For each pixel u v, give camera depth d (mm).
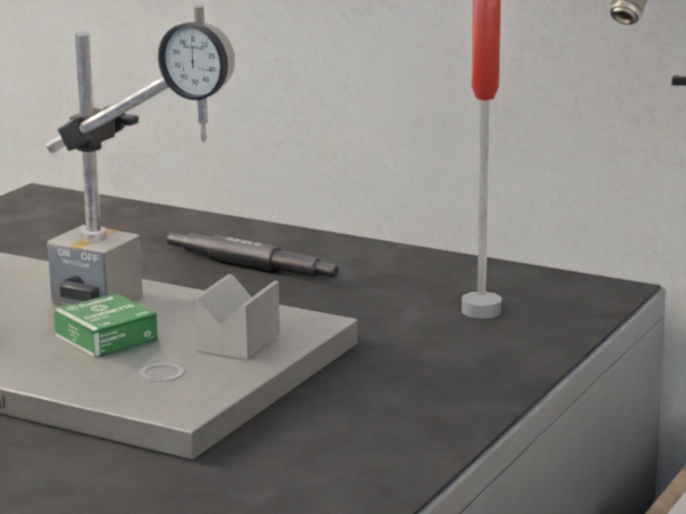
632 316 1530
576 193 1636
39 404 1317
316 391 1374
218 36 1316
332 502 1196
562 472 1421
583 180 1629
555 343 1464
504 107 1646
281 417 1329
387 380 1394
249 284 1606
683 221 1593
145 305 1495
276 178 1793
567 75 1606
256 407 1331
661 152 1584
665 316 1629
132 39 1828
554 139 1631
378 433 1300
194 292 1524
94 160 1467
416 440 1288
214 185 1833
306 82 1742
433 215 1717
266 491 1213
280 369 1360
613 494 1549
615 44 1575
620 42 1572
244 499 1202
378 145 1723
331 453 1269
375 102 1711
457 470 1241
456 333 1487
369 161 1734
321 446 1280
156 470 1246
